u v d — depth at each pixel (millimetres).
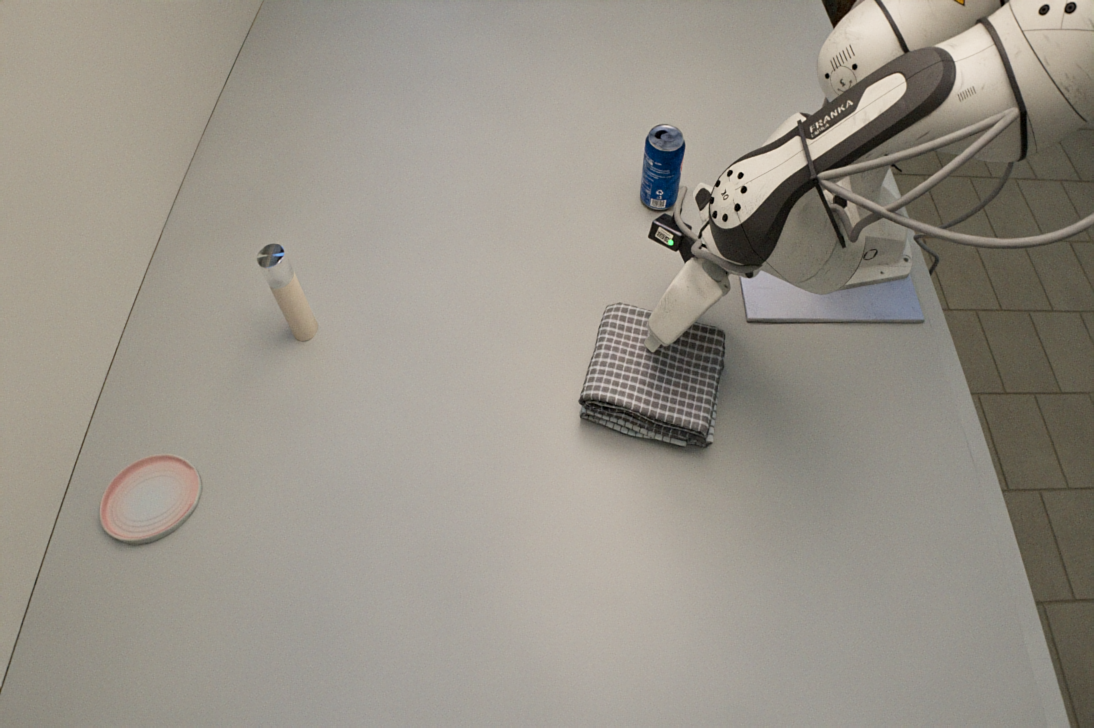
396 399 929
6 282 773
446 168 1154
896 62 510
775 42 1307
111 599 802
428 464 879
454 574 805
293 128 1237
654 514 830
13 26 765
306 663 758
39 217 827
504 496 852
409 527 837
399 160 1171
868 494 826
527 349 960
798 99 1214
